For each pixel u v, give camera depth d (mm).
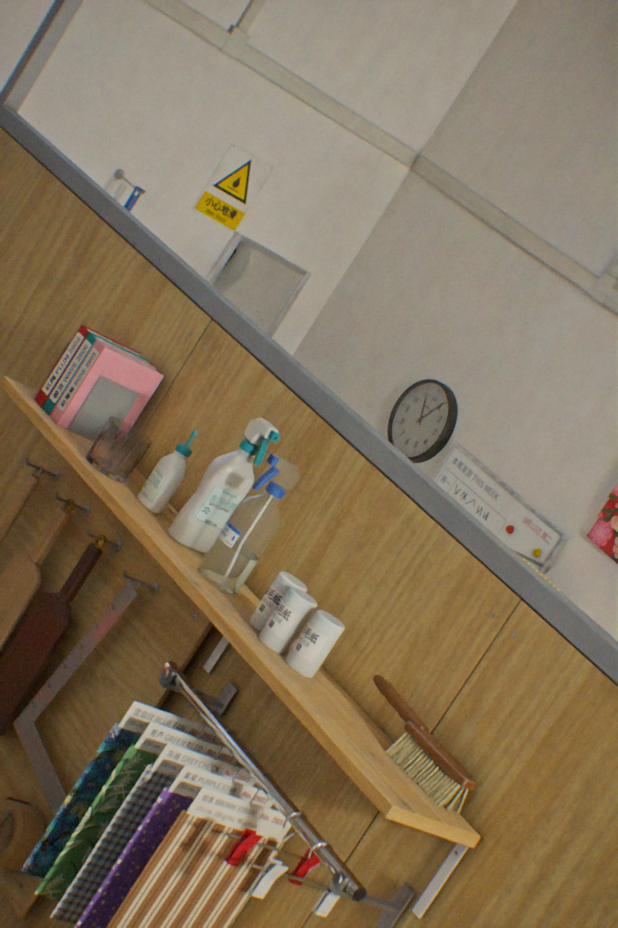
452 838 3442
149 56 7307
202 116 7508
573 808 3377
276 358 4181
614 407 7013
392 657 3733
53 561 4396
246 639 3698
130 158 7447
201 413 4283
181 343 4394
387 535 3832
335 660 3823
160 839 3696
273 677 3609
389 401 7726
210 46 7400
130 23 7219
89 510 4367
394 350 7790
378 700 3724
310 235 7949
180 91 7423
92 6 7127
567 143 7525
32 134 4997
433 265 7789
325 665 3836
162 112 7426
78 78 7219
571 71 7621
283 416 4116
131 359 4326
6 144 5059
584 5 7679
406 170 8024
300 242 7942
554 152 7554
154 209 7583
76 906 3761
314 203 7894
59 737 4211
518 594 3585
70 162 4886
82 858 3805
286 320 8071
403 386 7701
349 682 3784
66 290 4720
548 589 3545
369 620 3797
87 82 7241
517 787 3463
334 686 3760
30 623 4302
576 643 3471
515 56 7837
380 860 3610
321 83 7678
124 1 7174
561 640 3495
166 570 3878
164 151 7498
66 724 4209
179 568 3858
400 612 3753
